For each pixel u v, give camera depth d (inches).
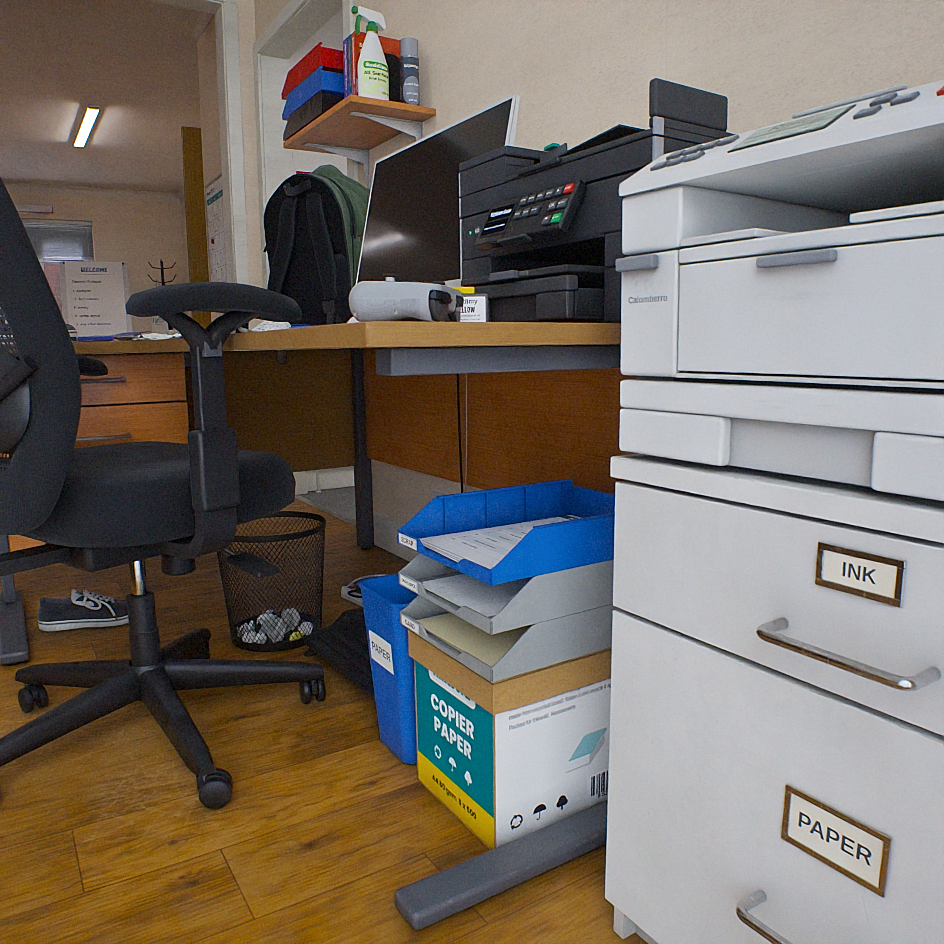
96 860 40.97
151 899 38.00
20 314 37.86
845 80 44.55
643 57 57.87
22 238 36.24
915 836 21.82
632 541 31.00
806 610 24.38
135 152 270.45
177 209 349.09
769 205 29.64
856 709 23.17
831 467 23.73
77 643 72.54
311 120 88.07
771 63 48.63
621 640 32.17
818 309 22.92
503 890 37.97
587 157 40.15
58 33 165.03
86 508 43.01
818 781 24.54
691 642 28.82
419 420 89.82
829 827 24.28
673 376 28.35
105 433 67.54
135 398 68.51
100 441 67.40
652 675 30.77
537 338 33.43
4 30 161.58
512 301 44.15
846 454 23.25
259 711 58.71
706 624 28.07
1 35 164.10
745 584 26.37
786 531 24.74
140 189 333.17
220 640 73.30
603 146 39.09
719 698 27.86
